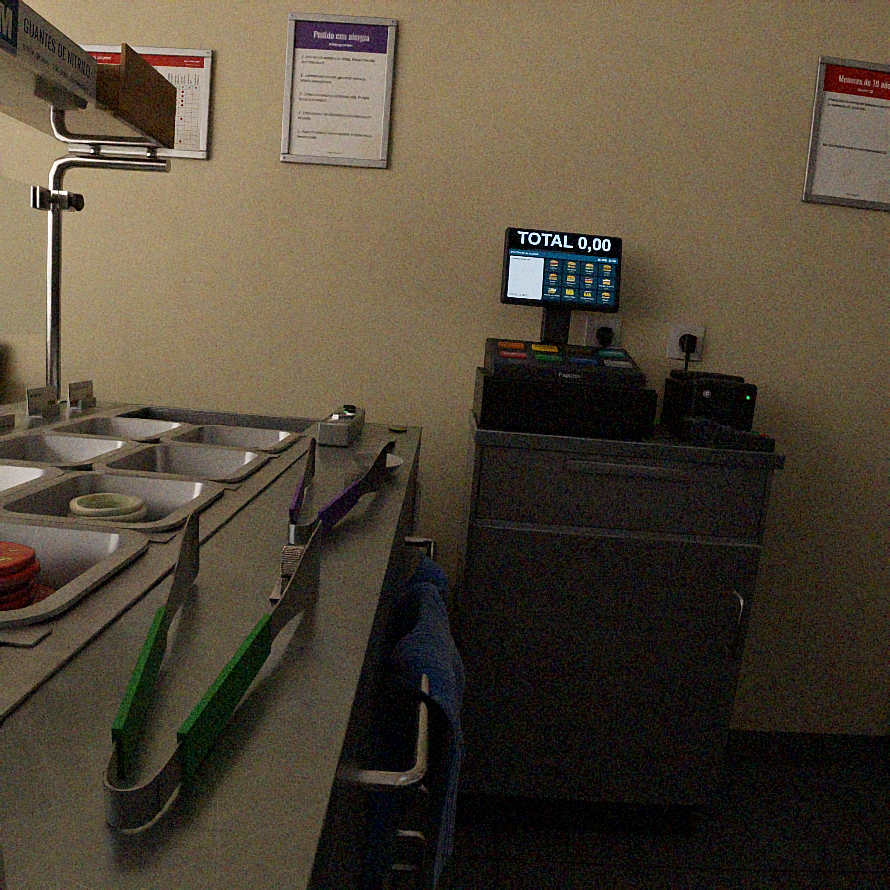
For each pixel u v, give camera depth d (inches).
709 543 52.87
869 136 61.00
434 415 65.50
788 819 62.49
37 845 8.47
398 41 60.11
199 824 9.21
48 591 19.14
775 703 70.26
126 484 26.74
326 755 11.05
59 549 19.88
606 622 53.90
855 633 69.01
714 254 63.02
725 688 54.82
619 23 59.78
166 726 11.40
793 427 65.59
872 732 70.85
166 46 60.15
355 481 25.83
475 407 59.36
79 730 11.01
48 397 41.68
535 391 50.80
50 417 40.82
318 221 62.66
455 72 60.53
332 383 65.03
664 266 63.22
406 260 63.21
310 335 64.32
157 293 63.71
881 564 67.81
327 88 60.57
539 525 53.38
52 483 24.71
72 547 19.88
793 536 67.34
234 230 62.79
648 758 55.83
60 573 19.91
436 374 64.88
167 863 8.45
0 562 17.04
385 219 62.62
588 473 52.63
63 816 9.05
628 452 51.25
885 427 65.57
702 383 55.35
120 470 27.61
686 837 59.45
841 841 59.67
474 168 61.88
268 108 61.05
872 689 70.03
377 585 18.67
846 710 70.42
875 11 59.39
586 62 60.35
